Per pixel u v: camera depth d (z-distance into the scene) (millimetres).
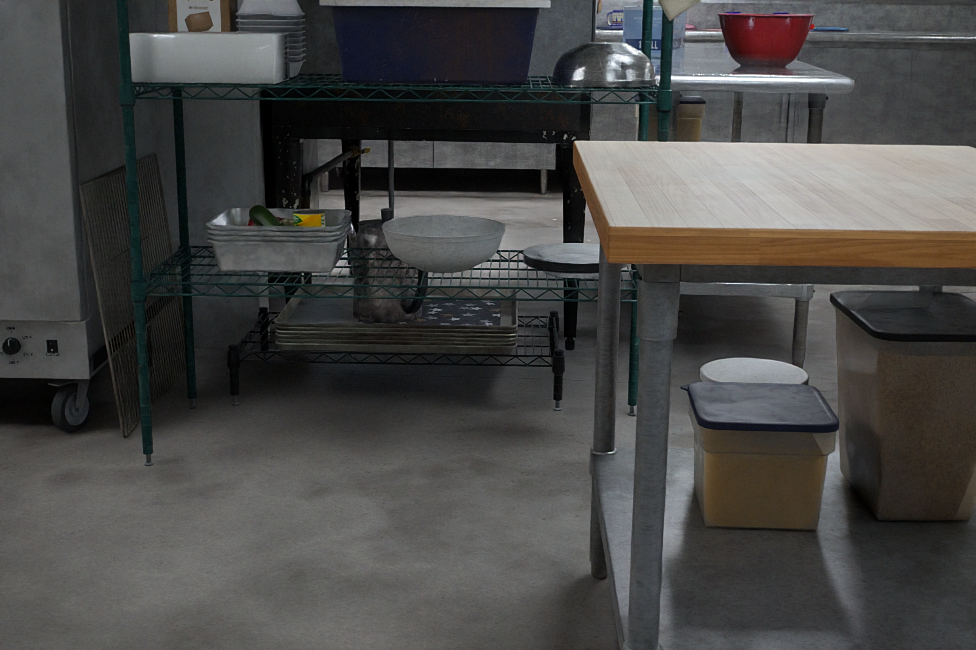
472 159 7143
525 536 2681
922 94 7030
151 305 3709
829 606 1820
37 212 3055
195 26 3095
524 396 3615
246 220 3250
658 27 4267
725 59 4208
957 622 1775
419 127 3924
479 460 3115
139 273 2937
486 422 3392
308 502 2848
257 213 3067
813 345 4173
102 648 2204
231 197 3947
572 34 3810
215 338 4061
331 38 3877
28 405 3491
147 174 3666
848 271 1545
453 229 3245
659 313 1559
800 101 7007
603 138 7104
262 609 2351
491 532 2699
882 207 1642
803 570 1934
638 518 1639
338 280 5045
